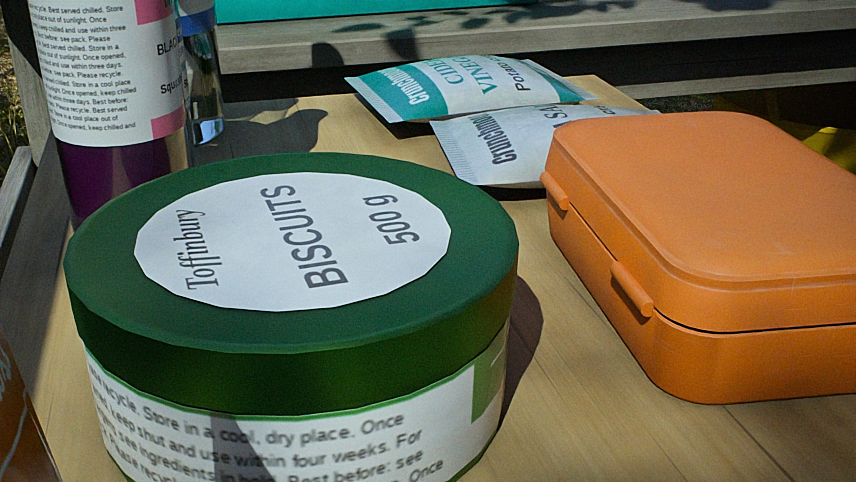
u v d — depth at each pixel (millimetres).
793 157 465
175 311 320
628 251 417
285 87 1090
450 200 402
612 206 437
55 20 466
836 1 1150
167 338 301
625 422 391
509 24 1071
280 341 301
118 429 347
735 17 1101
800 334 376
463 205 397
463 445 352
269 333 305
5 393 193
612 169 458
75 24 464
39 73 1598
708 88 1206
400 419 321
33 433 200
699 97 3121
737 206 412
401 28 1064
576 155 490
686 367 388
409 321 310
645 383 417
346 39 1021
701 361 383
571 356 438
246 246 364
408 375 311
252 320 313
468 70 744
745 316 369
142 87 489
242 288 333
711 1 1165
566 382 418
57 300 497
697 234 387
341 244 364
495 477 361
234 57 1002
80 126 493
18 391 199
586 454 373
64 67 478
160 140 509
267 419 309
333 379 301
